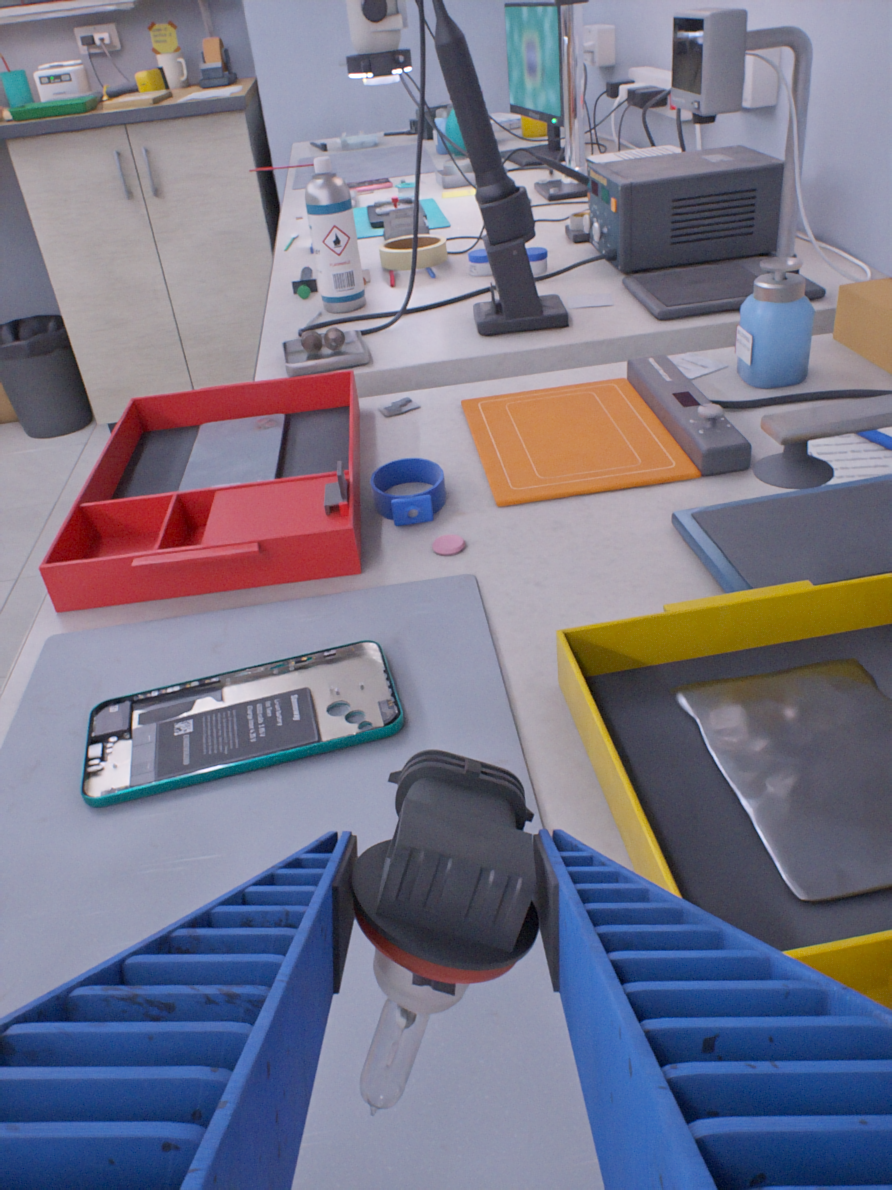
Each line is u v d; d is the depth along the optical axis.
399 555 0.628
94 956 0.380
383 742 0.470
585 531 0.630
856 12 1.019
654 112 1.712
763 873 0.380
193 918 0.121
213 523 0.628
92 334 2.697
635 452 0.710
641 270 1.133
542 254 1.152
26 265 3.154
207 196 2.537
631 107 1.841
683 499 0.653
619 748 0.448
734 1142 0.071
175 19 2.831
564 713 0.479
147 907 0.398
